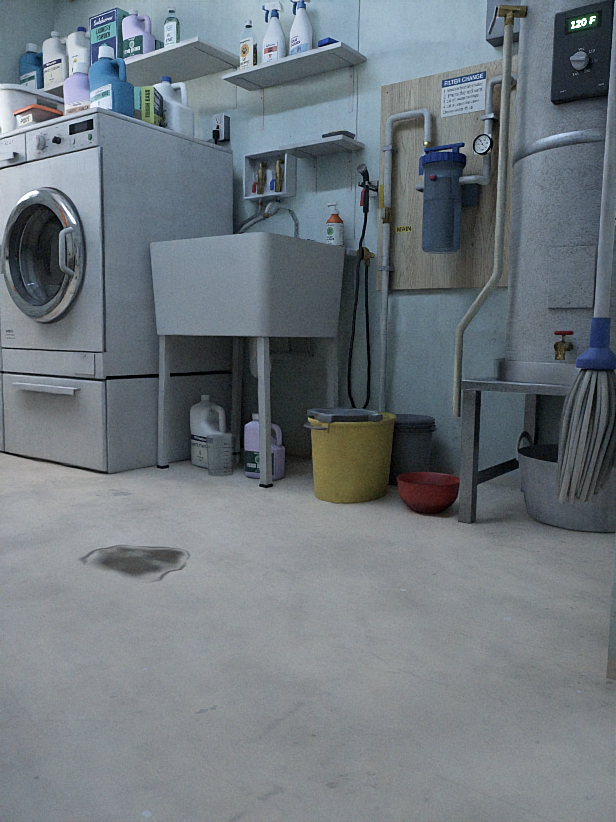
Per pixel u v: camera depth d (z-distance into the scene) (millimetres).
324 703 1034
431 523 2035
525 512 2179
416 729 969
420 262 2667
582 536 1925
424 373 2716
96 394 2631
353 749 920
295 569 1619
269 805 808
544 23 1855
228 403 3168
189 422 2981
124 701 1031
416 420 2692
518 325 1989
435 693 1067
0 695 1042
